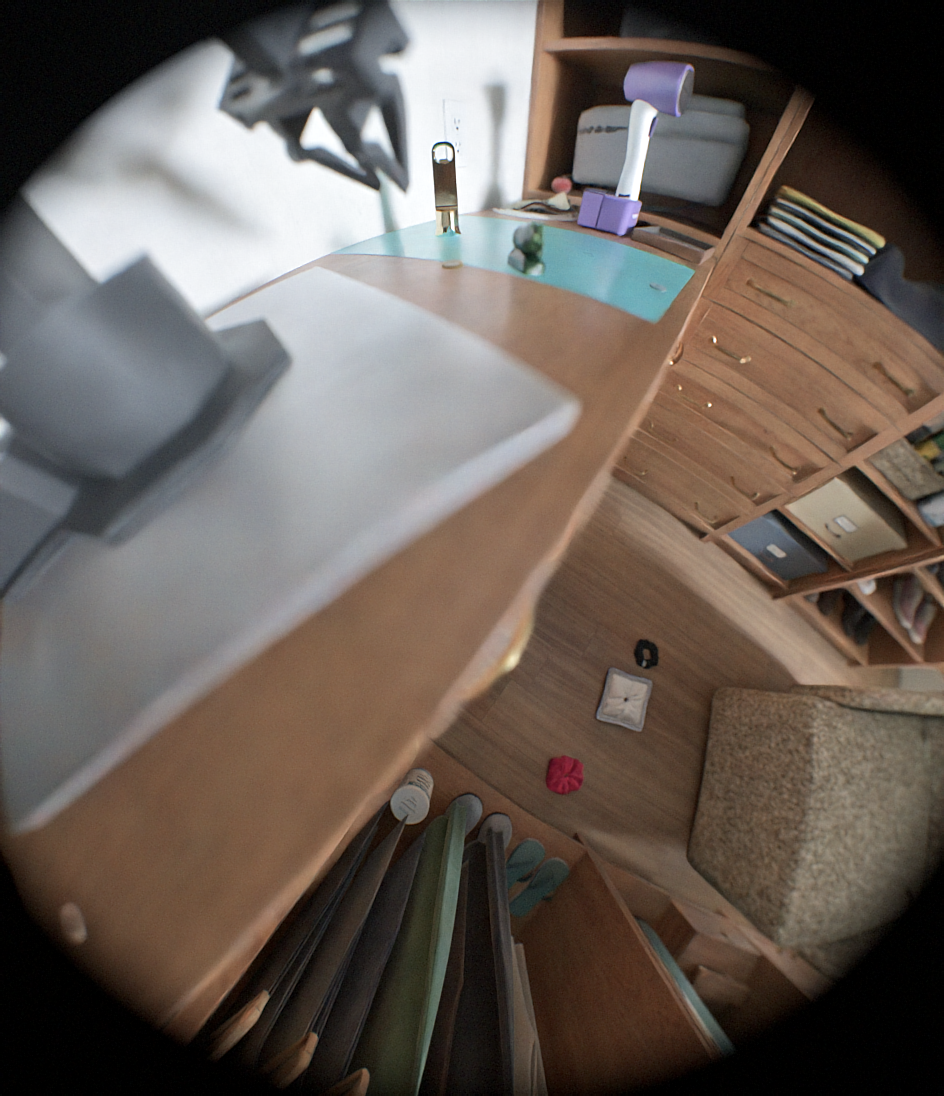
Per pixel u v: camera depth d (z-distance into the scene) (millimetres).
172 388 95
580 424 129
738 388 536
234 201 177
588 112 274
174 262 177
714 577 980
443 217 280
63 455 76
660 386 697
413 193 321
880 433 326
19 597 79
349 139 75
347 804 70
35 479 73
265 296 199
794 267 271
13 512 66
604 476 117
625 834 643
